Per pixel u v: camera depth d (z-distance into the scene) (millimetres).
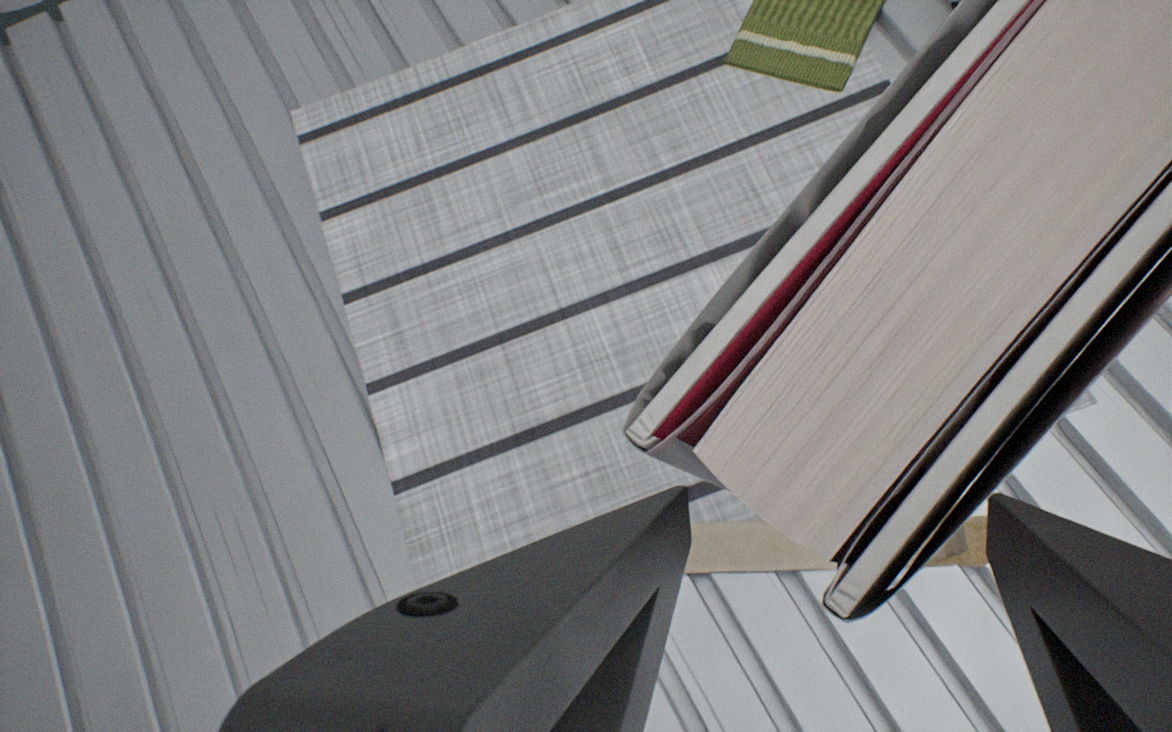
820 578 486
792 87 602
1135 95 110
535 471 530
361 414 563
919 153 116
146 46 703
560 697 94
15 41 722
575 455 530
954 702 457
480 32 662
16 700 530
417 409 557
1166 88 110
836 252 116
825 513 111
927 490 105
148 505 562
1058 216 110
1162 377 500
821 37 607
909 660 466
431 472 540
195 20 706
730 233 569
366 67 666
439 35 667
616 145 607
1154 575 100
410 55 664
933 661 475
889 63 599
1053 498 484
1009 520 124
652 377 118
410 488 538
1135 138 109
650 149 601
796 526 111
